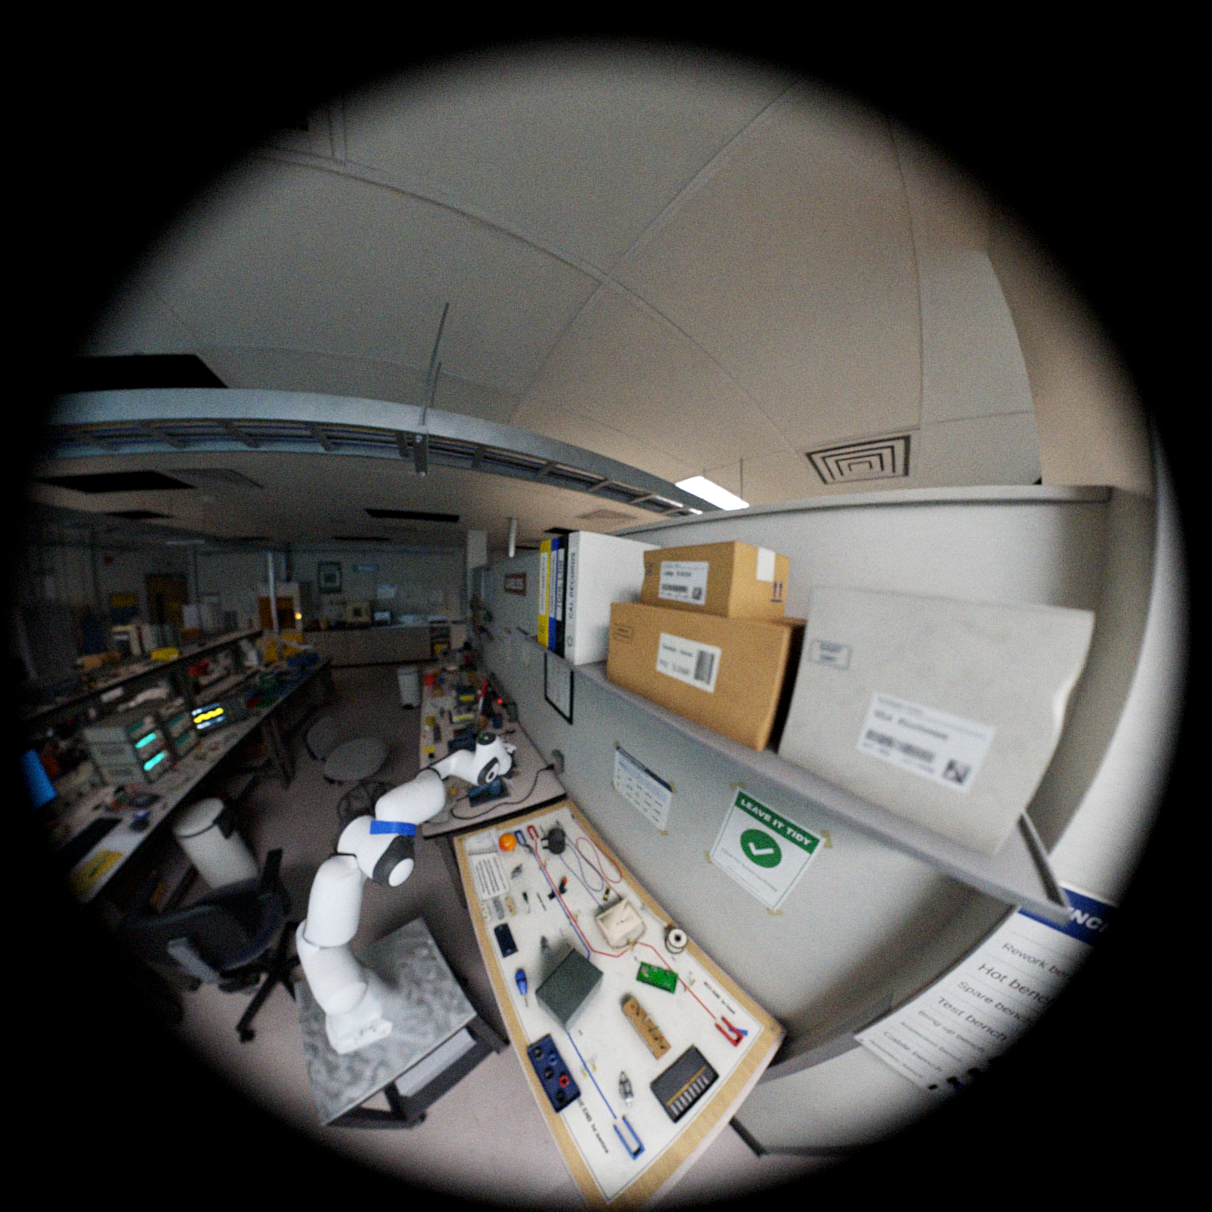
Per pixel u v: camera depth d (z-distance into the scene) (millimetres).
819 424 841
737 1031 288
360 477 1542
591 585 575
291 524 2504
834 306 350
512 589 1947
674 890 668
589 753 1090
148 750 500
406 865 398
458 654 3364
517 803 1192
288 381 533
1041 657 71
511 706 1989
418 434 505
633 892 748
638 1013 346
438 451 711
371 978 300
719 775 566
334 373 582
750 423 967
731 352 605
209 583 2933
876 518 301
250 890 478
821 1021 230
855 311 339
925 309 242
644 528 739
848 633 201
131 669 552
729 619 309
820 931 310
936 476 855
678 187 195
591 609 585
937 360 343
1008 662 90
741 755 266
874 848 278
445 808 1059
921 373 409
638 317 529
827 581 378
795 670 312
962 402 414
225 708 1106
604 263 373
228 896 406
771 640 261
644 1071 234
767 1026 287
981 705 104
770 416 884
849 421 757
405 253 284
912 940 179
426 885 1180
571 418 1089
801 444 1026
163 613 2075
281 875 865
